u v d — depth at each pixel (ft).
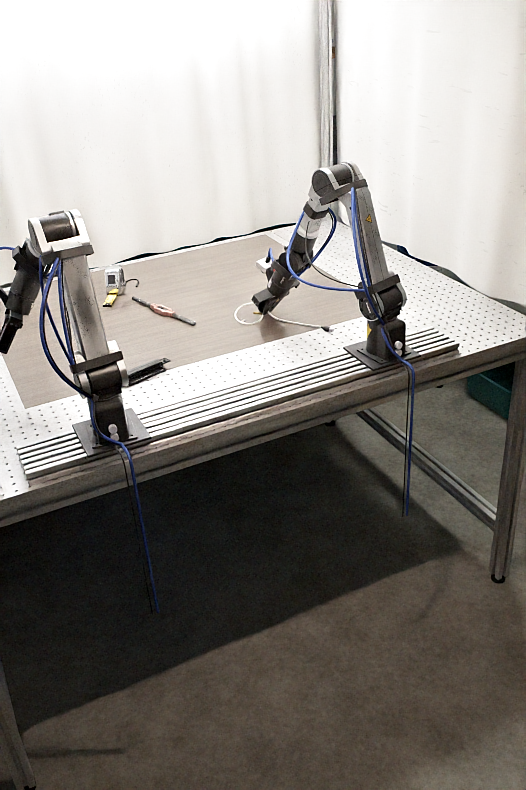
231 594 7.699
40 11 6.771
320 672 6.819
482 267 6.777
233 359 6.063
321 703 6.543
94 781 6.053
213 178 8.236
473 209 6.712
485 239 6.645
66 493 4.903
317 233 5.875
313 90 8.207
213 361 6.054
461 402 10.539
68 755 6.263
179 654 7.087
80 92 7.194
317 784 5.921
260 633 7.243
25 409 5.588
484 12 6.014
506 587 7.558
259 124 8.184
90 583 7.952
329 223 8.778
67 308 4.694
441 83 6.681
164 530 8.603
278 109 8.197
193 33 7.452
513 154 6.108
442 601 7.451
